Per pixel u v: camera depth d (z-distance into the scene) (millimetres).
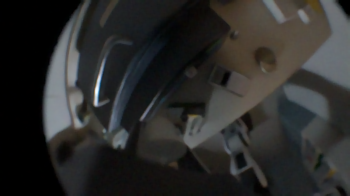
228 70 241
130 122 187
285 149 1614
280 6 119
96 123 222
